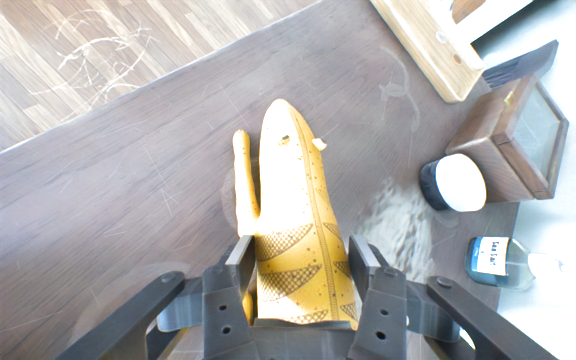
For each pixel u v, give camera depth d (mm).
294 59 261
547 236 344
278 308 115
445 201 274
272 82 240
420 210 284
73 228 146
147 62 1039
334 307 113
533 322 282
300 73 259
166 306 84
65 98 878
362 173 260
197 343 158
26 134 806
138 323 72
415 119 328
